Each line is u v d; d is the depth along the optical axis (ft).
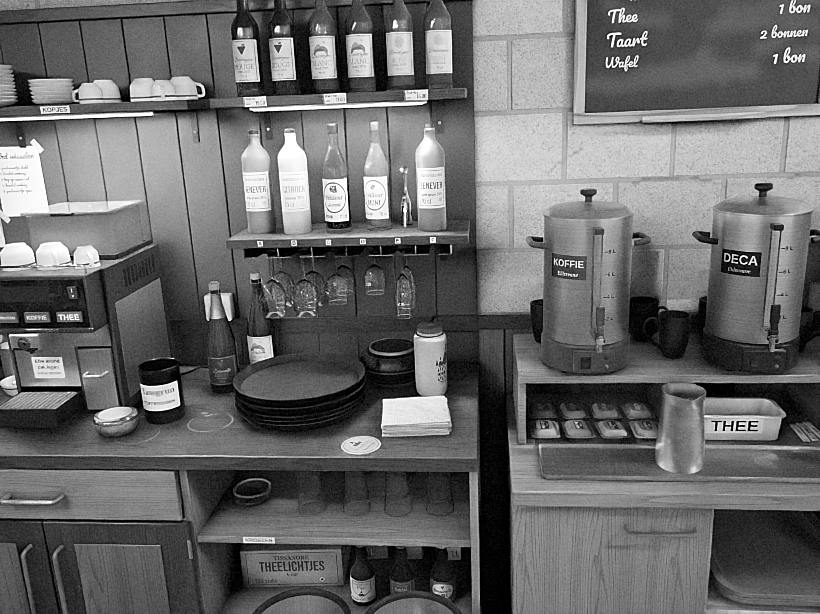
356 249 6.812
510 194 7.136
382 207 6.678
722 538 6.908
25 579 6.156
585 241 5.883
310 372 6.812
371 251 6.695
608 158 6.954
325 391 6.355
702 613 5.978
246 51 6.482
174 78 6.676
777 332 5.712
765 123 6.744
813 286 7.005
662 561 5.882
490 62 6.813
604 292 5.991
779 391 7.396
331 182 6.559
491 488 7.988
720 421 6.354
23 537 6.204
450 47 6.379
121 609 6.300
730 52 6.576
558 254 6.036
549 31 6.694
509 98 6.893
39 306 6.132
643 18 6.564
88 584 6.260
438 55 6.342
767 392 7.409
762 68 6.588
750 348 5.999
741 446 6.238
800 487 5.640
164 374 6.321
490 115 6.951
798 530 6.987
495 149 7.028
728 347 6.100
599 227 5.818
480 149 7.040
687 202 7.000
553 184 7.073
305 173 6.669
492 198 7.154
